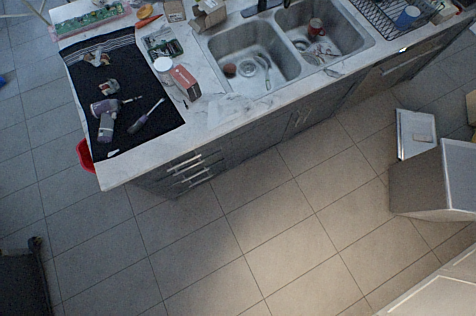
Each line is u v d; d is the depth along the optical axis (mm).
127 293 1626
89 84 1156
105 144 1043
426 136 1851
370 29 1282
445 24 1294
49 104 2165
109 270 1677
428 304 1329
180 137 1058
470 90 2202
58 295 1623
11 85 2241
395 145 1887
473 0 1312
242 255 1711
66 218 1805
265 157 1975
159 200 1852
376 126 2072
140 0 1366
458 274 1415
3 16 2356
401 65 1429
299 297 1614
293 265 1684
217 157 1419
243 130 1240
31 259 1655
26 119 2111
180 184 1530
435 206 1366
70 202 1848
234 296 1618
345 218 1798
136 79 1165
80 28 1267
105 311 1589
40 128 2078
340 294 1619
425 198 1456
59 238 1755
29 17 2555
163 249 1726
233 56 1456
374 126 2072
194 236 1757
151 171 1121
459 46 2390
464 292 1263
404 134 1874
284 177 1914
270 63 1420
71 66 1195
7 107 2156
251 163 1957
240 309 1590
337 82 1302
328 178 1909
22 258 1595
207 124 1067
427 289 1456
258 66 1438
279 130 1590
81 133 2059
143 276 1663
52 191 1880
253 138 1468
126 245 1736
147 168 1007
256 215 1809
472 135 2038
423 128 1904
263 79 1400
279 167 1944
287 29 1507
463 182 1312
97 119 1088
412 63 1723
